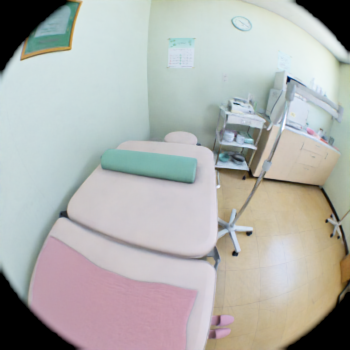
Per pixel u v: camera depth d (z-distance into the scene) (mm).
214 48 956
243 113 1057
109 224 383
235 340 214
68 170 548
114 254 304
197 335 121
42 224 337
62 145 479
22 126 200
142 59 1036
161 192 517
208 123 1585
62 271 195
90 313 121
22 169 237
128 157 587
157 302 204
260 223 1035
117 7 258
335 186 976
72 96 451
